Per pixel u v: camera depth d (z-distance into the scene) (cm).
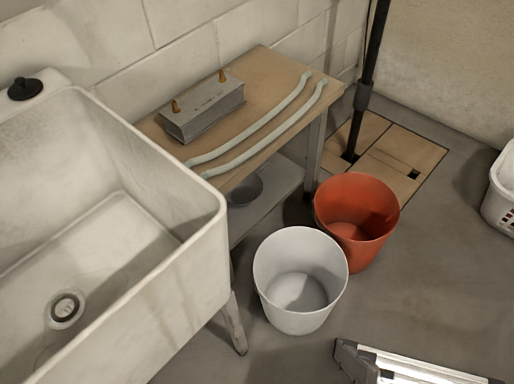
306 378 115.8
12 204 75.6
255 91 110.2
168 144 97.9
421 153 172.8
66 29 76.9
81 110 76.0
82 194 87.7
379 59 186.6
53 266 82.6
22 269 82.4
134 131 63.5
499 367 115.2
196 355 121.4
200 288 61.9
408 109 191.6
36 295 78.4
